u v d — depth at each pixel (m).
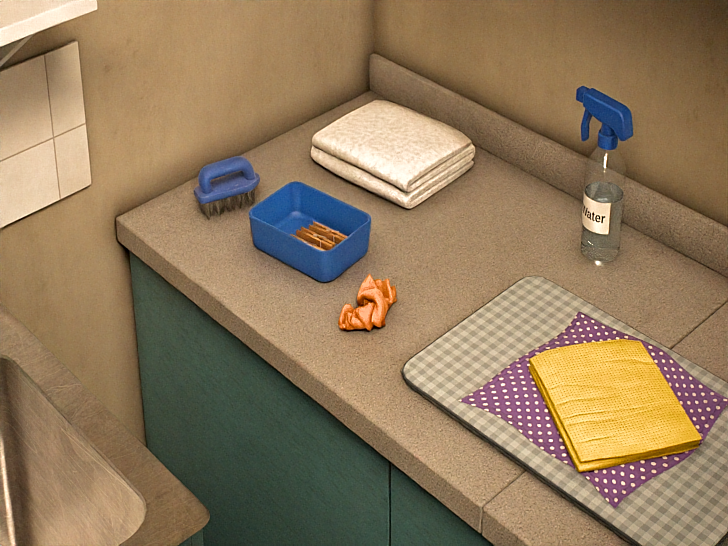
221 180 2.041
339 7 2.276
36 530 1.859
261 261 1.916
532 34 2.043
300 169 2.138
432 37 2.234
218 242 1.964
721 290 1.803
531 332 1.722
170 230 1.998
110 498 1.621
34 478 1.817
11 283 1.952
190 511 1.523
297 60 2.241
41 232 1.965
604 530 1.435
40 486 1.805
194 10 2.052
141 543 1.483
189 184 2.112
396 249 1.927
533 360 1.644
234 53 2.136
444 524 1.580
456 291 1.831
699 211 1.870
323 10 2.251
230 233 1.983
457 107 2.190
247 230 1.989
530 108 2.091
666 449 1.500
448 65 2.221
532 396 1.610
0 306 1.885
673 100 1.855
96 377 2.123
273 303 1.826
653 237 1.918
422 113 2.267
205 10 2.067
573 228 1.953
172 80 2.060
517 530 1.442
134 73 2.004
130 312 2.135
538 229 1.955
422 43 2.259
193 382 2.018
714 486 1.465
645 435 1.516
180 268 1.911
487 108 2.171
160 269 1.959
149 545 1.480
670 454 1.507
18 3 1.654
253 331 1.785
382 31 2.337
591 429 1.526
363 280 1.863
